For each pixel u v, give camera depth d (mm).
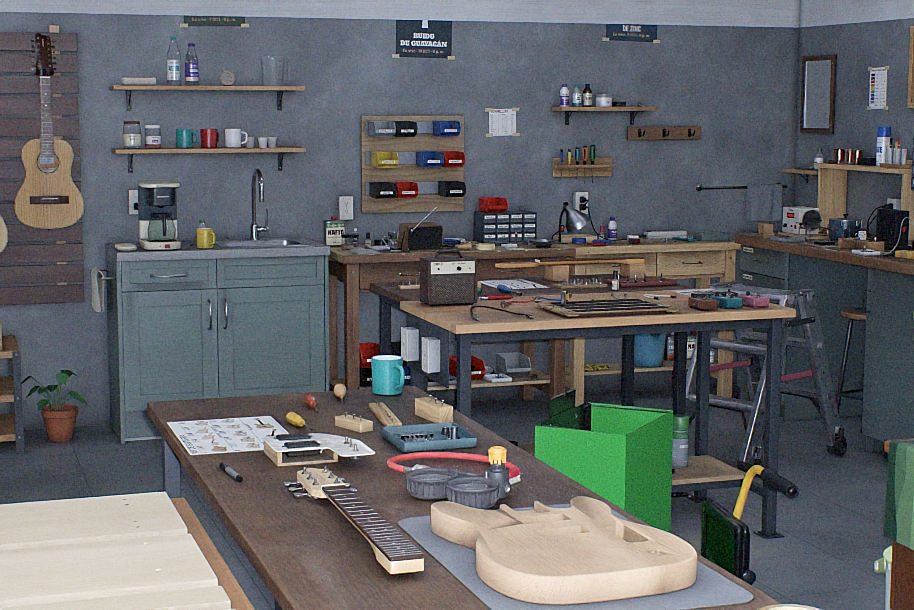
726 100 8445
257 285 7258
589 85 8093
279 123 7661
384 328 6260
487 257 7520
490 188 8065
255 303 7274
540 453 4717
